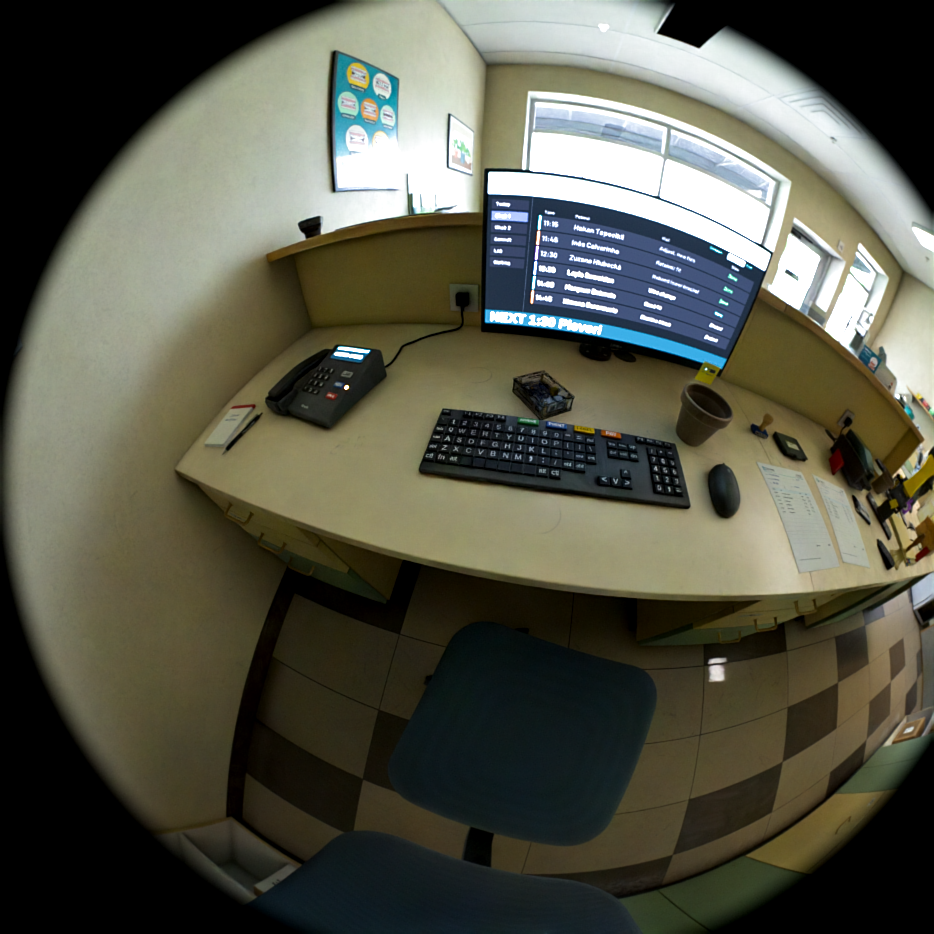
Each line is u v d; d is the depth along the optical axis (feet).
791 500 1.394
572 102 3.462
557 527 1.250
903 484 0.937
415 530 1.207
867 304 3.870
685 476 1.476
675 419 1.808
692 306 1.320
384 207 2.973
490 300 1.526
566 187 0.936
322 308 2.490
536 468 1.399
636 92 2.278
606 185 0.885
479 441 1.464
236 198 0.894
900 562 0.822
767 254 0.864
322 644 2.727
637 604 3.050
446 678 1.447
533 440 1.481
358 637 2.864
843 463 1.480
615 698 1.373
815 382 1.877
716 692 2.396
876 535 1.155
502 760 1.138
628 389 1.986
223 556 1.920
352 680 2.518
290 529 1.527
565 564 1.142
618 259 1.215
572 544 1.200
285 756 1.648
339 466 1.405
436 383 1.891
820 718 1.491
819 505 1.378
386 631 2.959
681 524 1.274
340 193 2.040
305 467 1.389
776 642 2.662
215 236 0.953
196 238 0.785
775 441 1.805
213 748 0.998
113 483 0.697
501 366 2.060
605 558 1.162
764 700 2.125
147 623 0.862
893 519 1.198
